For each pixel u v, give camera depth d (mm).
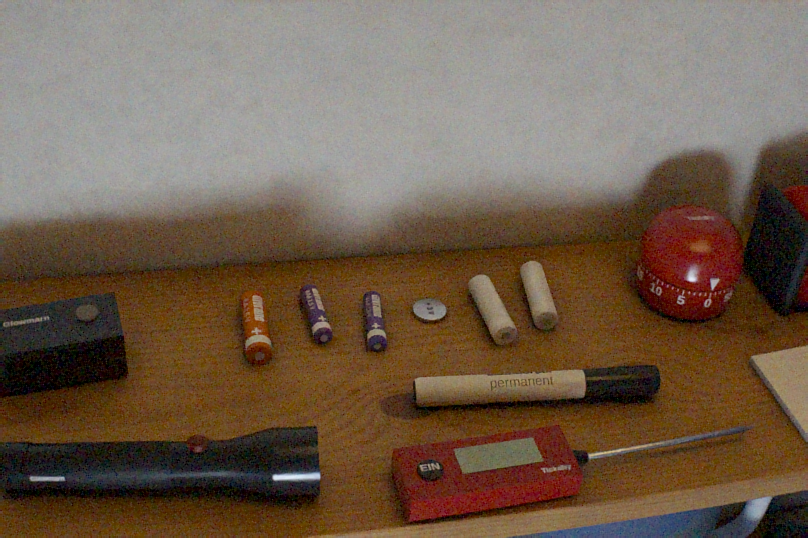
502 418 597
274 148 643
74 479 517
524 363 633
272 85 618
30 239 646
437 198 689
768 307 691
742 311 686
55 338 572
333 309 659
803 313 689
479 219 706
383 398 602
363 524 531
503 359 635
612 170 703
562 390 598
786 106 698
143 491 536
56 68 581
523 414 600
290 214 675
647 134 691
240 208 664
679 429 598
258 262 692
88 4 563
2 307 637
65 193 632
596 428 595
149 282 666
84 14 566
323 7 594
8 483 514
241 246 682
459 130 662
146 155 628
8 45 566
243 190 657
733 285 663
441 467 538
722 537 860
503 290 685
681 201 731
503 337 639
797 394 619
